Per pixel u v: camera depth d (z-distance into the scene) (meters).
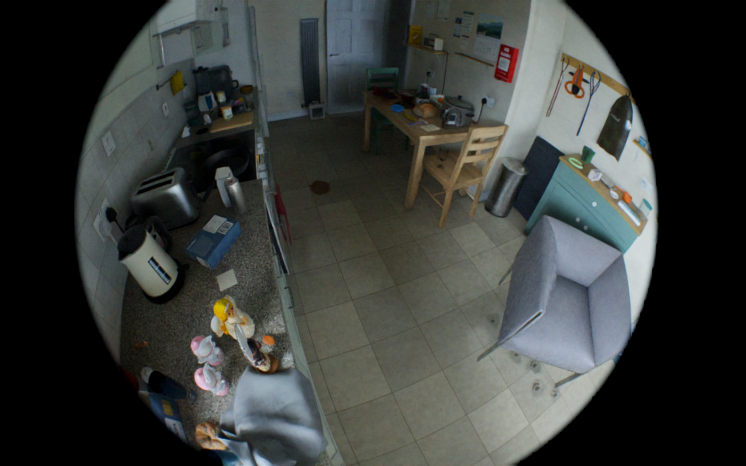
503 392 1.161
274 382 0.493
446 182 1.921
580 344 0.907
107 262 0.549
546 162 1.975
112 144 0.638
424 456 0.918
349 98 3.879
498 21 1.498
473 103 2.136
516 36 1.418
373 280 1.772
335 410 1.125
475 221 2.250
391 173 2.747
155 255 0.575
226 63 2.010
